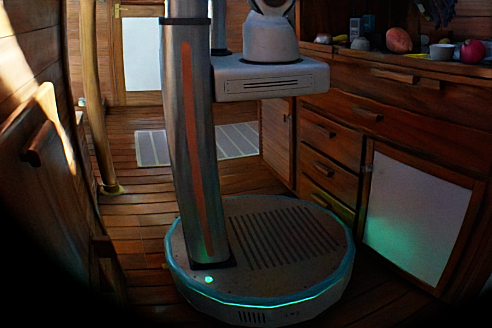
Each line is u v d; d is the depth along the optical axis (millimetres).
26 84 396
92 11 1349
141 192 1392
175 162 662
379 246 844
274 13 813
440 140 707
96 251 397
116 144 1972
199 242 655
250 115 2952
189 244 660
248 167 1860
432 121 739
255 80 731
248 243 797
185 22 675
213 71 724
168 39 666
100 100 1354
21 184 207
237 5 3520
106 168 1310
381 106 919
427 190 720
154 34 3106
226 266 664
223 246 682
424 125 762
